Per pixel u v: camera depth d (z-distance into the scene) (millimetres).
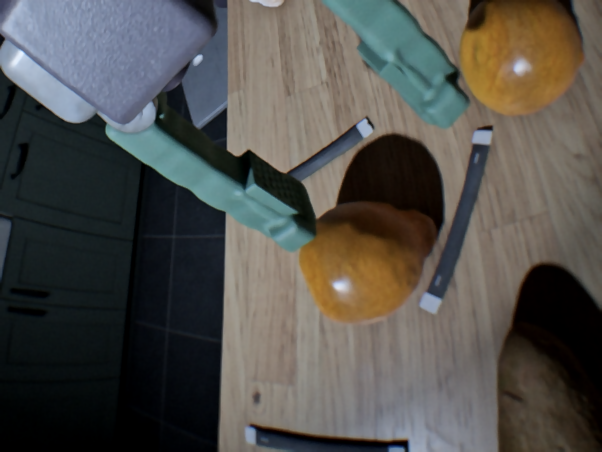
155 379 952
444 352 116
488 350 102
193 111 618
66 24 65
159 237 1381
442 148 187
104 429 768
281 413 144
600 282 83
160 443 751
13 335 813
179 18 65
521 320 100
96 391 853
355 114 245
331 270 138
